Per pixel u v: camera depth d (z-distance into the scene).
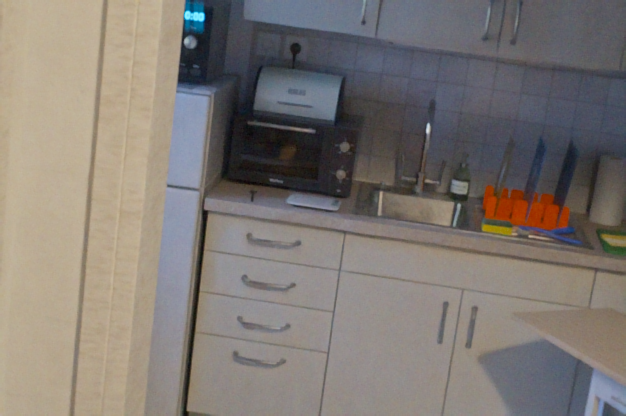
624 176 3.948
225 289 3.745
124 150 1.725
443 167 4.047
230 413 3.842
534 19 3.694
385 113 4.131
